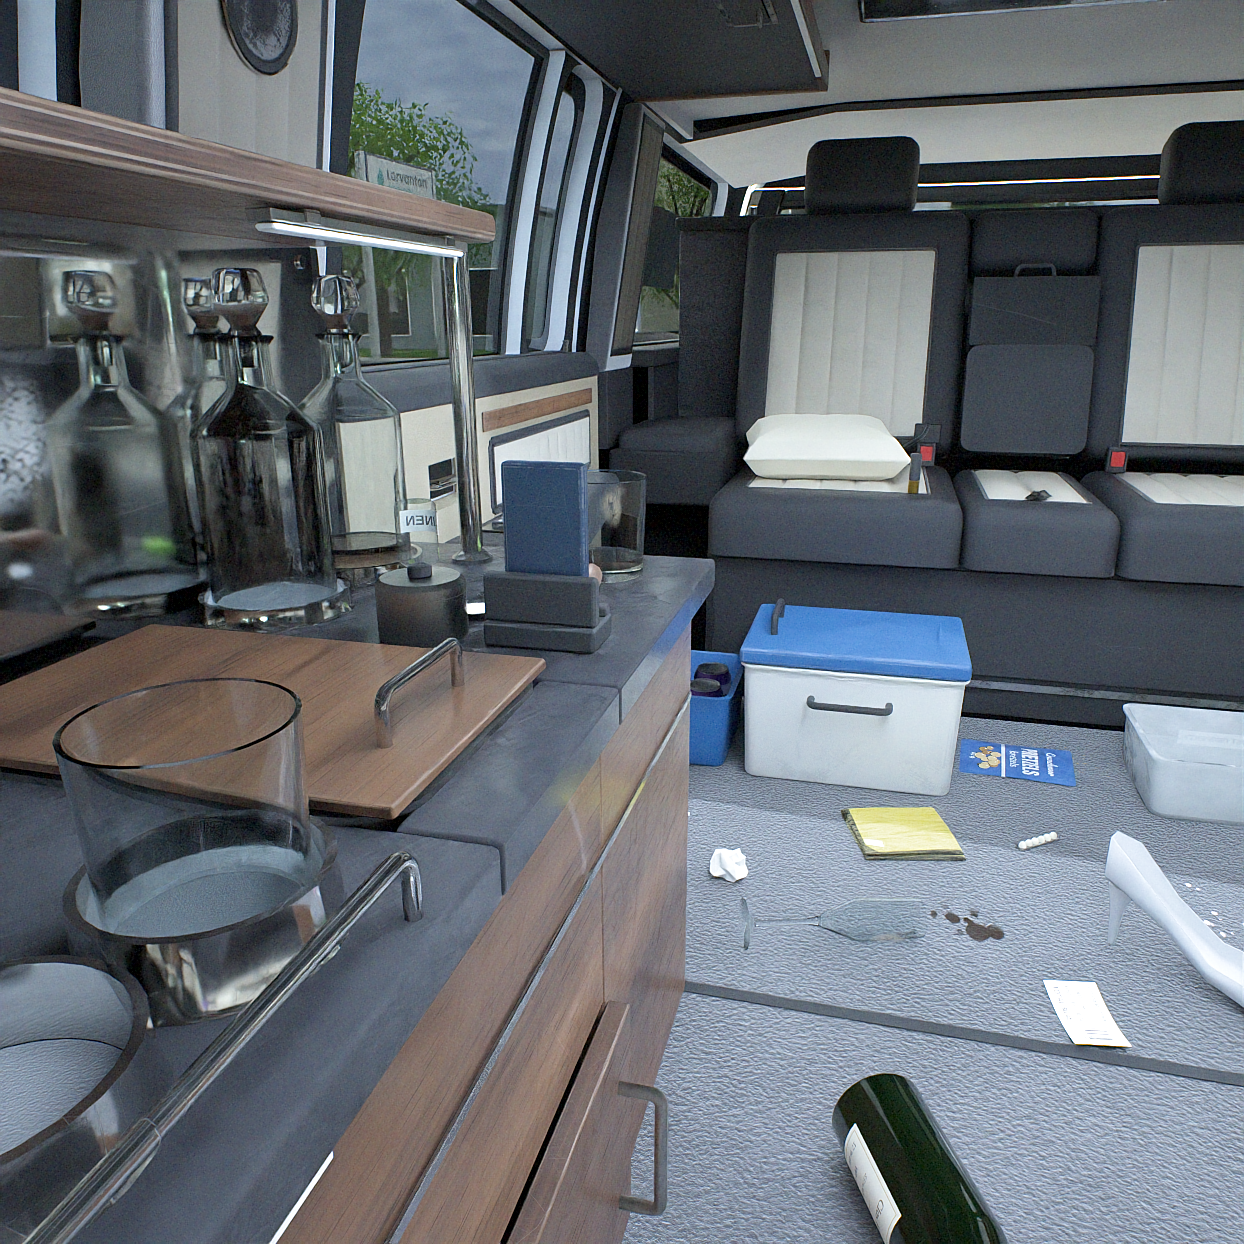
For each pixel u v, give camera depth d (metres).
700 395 2.425
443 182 1.347
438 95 1.264
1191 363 1.955
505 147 1.504
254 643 0.652
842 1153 0.866
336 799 0.441
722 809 1.475
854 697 1.490
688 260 2.334
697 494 2.017
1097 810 1.470
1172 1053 0.983
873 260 2.105
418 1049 0.406
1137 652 1.698
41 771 0.482
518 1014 0.519
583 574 0.671
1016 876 1.296
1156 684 1.706
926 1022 1.025
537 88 1.537
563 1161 0.584
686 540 2.247
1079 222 2.005
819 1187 0.832
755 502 1.761
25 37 0.688
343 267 1.160
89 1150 0.247
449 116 1.309
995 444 2.001
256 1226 0.265
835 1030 1.016
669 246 2.686
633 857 0.776
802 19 1.295
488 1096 0.492
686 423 2.119
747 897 1.250
